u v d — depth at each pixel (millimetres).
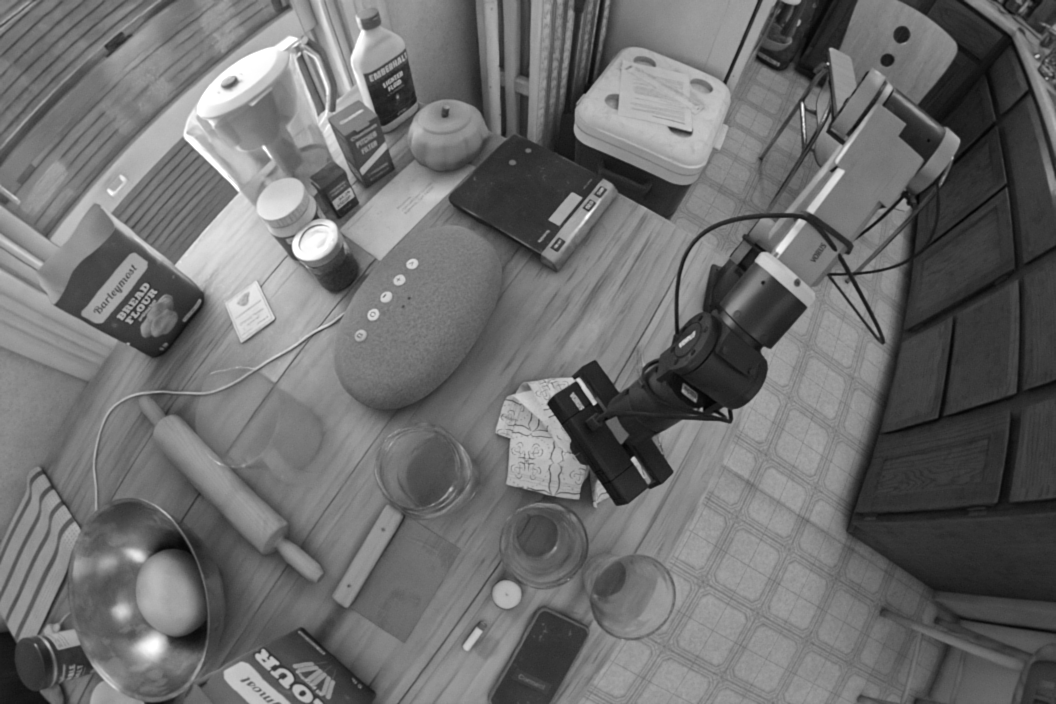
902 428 1118
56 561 502
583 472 531
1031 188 818
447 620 509
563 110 1391
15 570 488
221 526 544
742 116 1845
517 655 483
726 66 1167
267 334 642
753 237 501
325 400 606
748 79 1953
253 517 500
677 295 358
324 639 496
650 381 391
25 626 454
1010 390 721
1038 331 680
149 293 543
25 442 571
